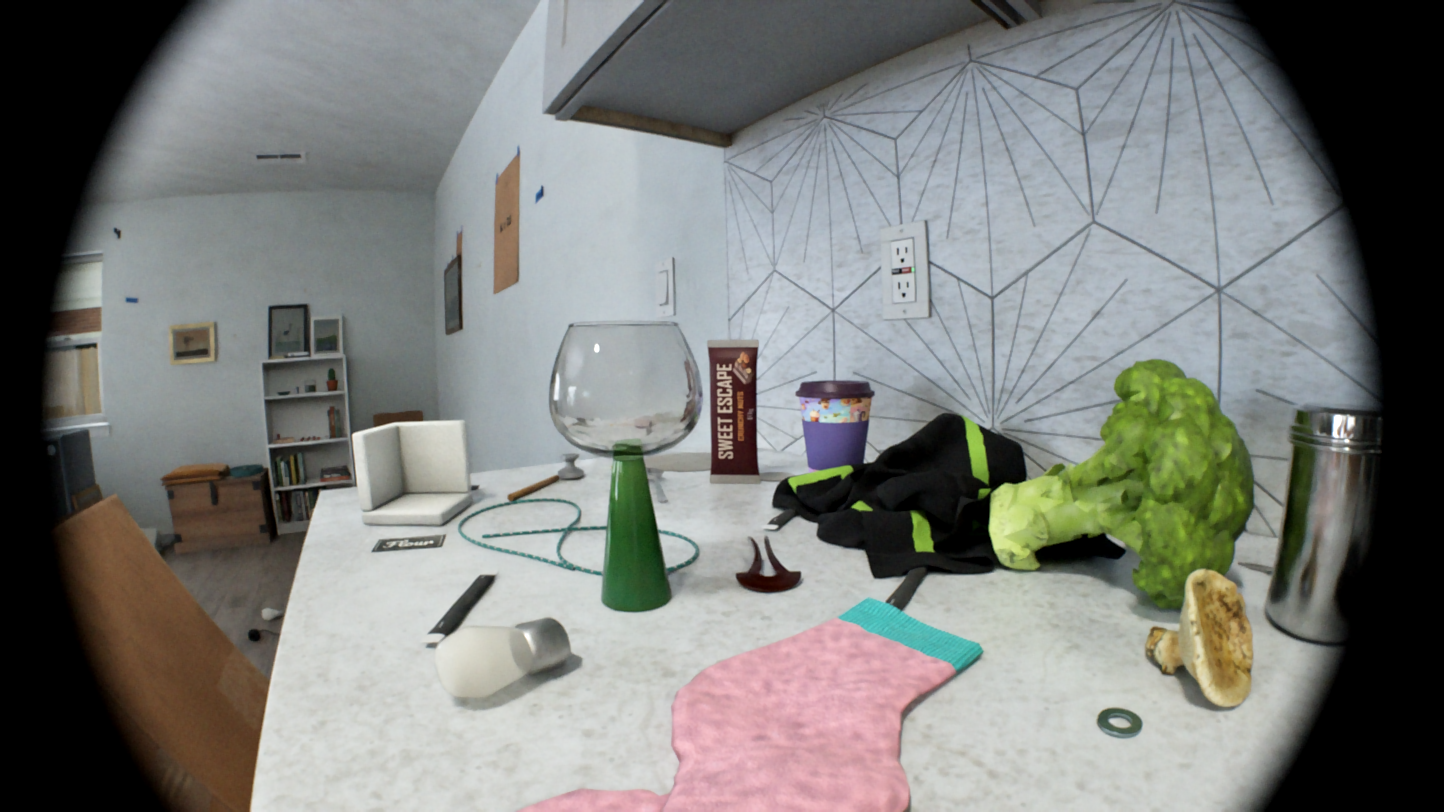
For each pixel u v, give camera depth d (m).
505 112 2.136
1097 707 0.192
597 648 0.280
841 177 0.717
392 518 0.490
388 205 3.760
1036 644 0.253
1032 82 0.476
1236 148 0.326
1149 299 0.420
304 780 0.155
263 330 3.323
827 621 0.291
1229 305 0.357
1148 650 0.214
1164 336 0.412
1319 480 0.187
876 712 0.201
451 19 1.768
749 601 0.338
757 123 0.850
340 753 0.175
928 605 0.315
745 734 0.193
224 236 3.067
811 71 0.669
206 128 2.067
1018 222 0.522
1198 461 0.227
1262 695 0.164
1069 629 0.263
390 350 3.895
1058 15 0.432
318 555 0.399
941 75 0.565
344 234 3.597
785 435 0.861
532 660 0.240
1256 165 0.315
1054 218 0.487
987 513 0.385
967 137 0.554
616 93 0.725
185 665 0.303
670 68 0.659
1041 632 0.265
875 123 0.656
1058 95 0.456
